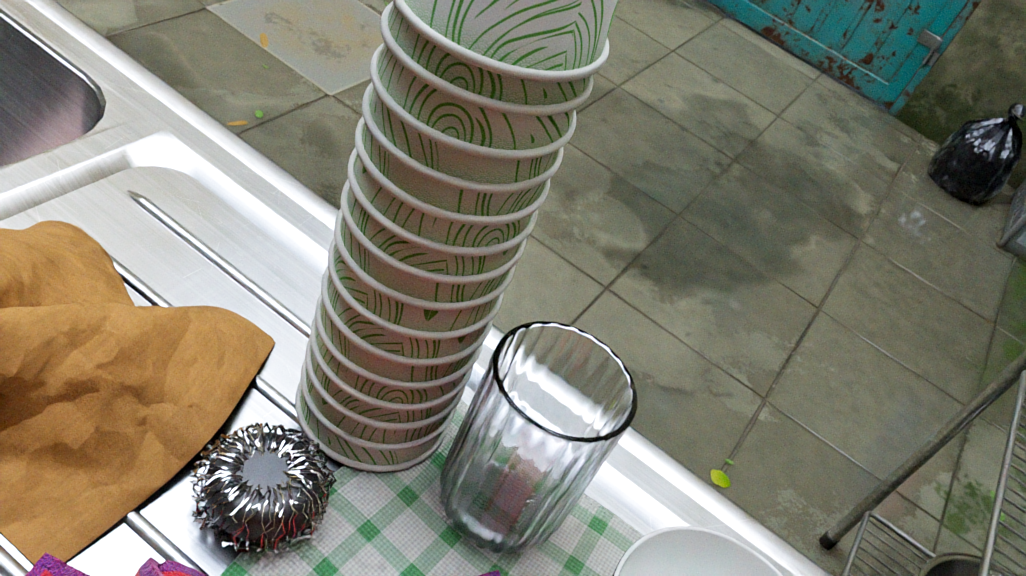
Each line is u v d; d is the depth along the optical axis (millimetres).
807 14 3078
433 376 391
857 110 3000
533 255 1902
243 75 2020
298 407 438
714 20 3156
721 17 3195
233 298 483
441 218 323
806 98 2936
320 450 399
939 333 2198
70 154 511
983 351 2204
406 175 320
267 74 2053
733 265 2118
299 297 499
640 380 1737
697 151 2451
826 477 1714
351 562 395
